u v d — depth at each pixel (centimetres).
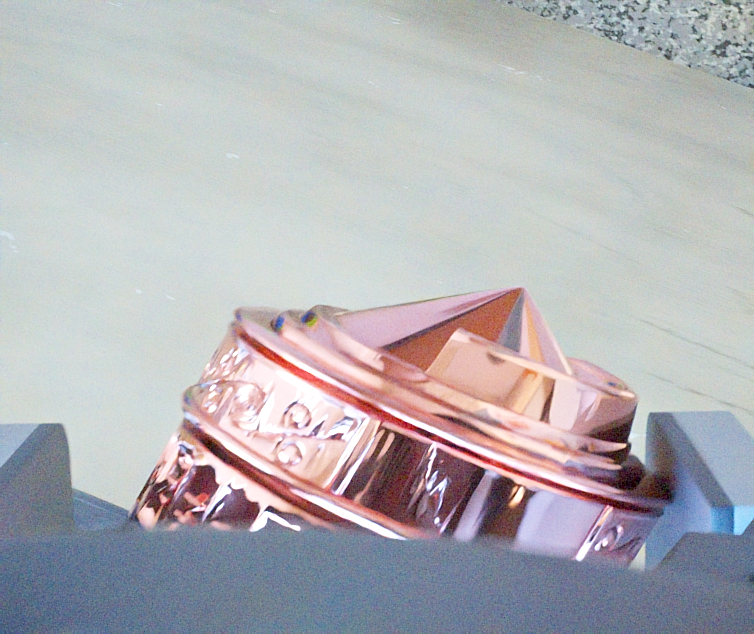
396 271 58.2
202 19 85.4
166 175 60.5
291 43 86.3
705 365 58.5
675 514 15.4
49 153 59.0
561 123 87.5
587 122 89.5
